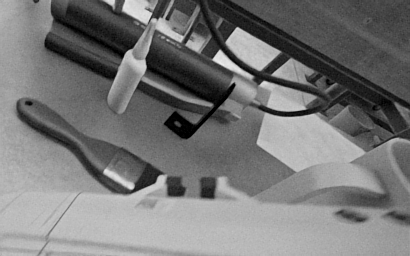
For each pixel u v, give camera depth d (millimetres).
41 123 283
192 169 344
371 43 415
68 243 93
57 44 359
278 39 616
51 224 101
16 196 128
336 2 390
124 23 386
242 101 413
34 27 388
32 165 267
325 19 409
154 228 93
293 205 101
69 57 372
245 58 2641
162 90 379
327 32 421
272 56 2924
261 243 81
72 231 96
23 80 324
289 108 534
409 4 369
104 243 88
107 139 321
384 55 422
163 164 331
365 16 392
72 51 362
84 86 357
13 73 325
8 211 114
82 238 91
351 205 217
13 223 104
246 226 90
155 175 296
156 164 327
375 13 387
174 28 2424
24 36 369
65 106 326
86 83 362
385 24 393
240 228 89
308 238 82
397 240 78
